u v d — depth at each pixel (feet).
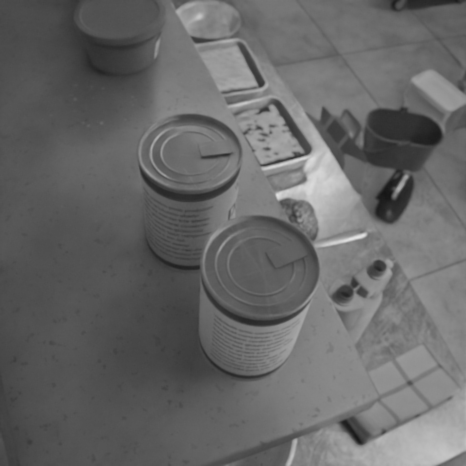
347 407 1.383
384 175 8.133
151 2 1.993
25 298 1.492
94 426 1.312
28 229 1.619
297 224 3.785
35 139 1.821
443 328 6.772
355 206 4.063
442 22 10.599
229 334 1.210
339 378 1.427
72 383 1.369
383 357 3.406
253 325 1.142
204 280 1.145
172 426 1.328
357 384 1.420
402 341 3.475
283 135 4.223
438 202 7.919
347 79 9.307
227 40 4.805
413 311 3.603
